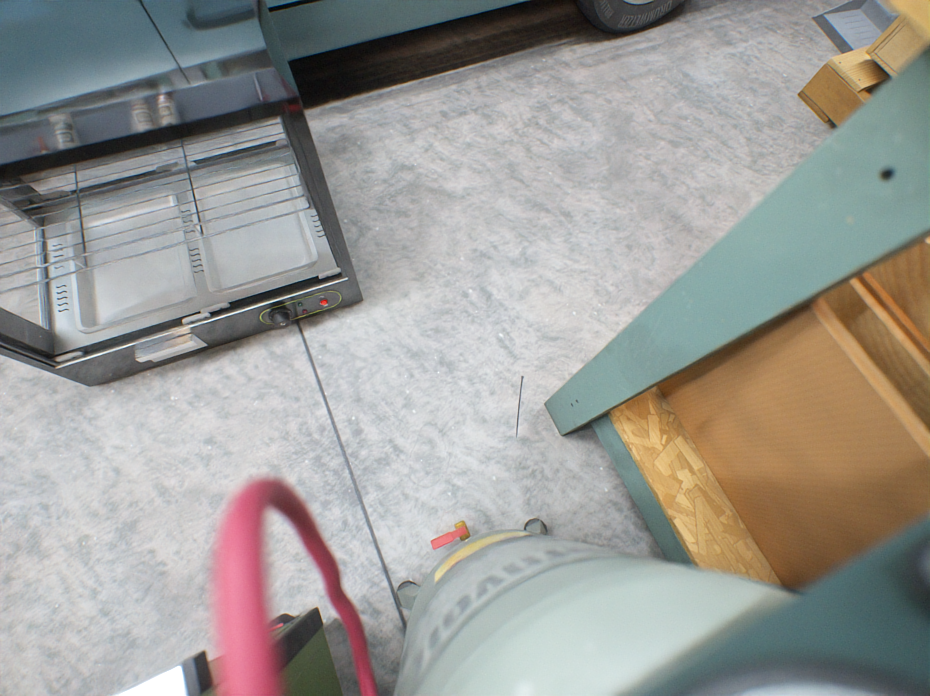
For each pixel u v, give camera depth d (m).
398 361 1.009
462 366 1.011
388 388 0.985
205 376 0.978
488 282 1.094
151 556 0.846
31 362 0.798
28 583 0.821
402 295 1.071
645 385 0.579
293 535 0.869
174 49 0.511
